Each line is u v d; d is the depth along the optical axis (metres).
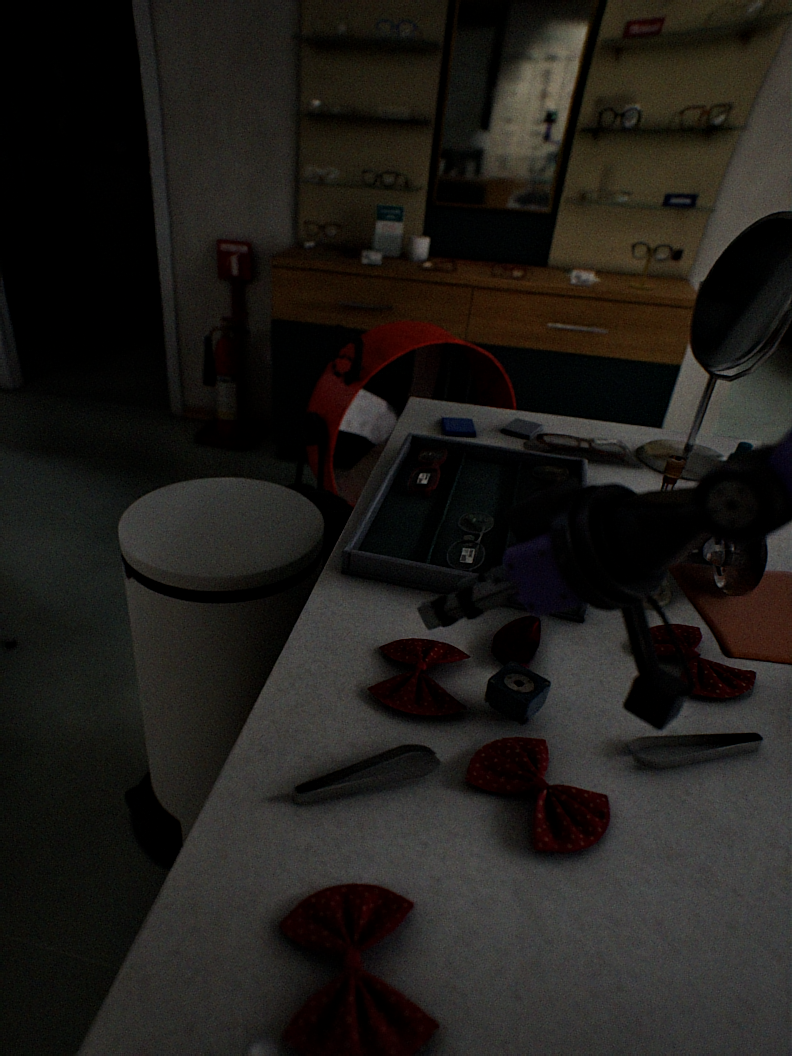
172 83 2.716
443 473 0.976
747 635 0.701
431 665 0.623
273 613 1.122
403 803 0.508
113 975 1.230
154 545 1.100
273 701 0.588
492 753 0.538
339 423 2.011
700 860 0.483
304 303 2.654
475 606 0.440
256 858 0.465
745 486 0.301
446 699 0.589
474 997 0.400
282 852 0.470
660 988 0.412
